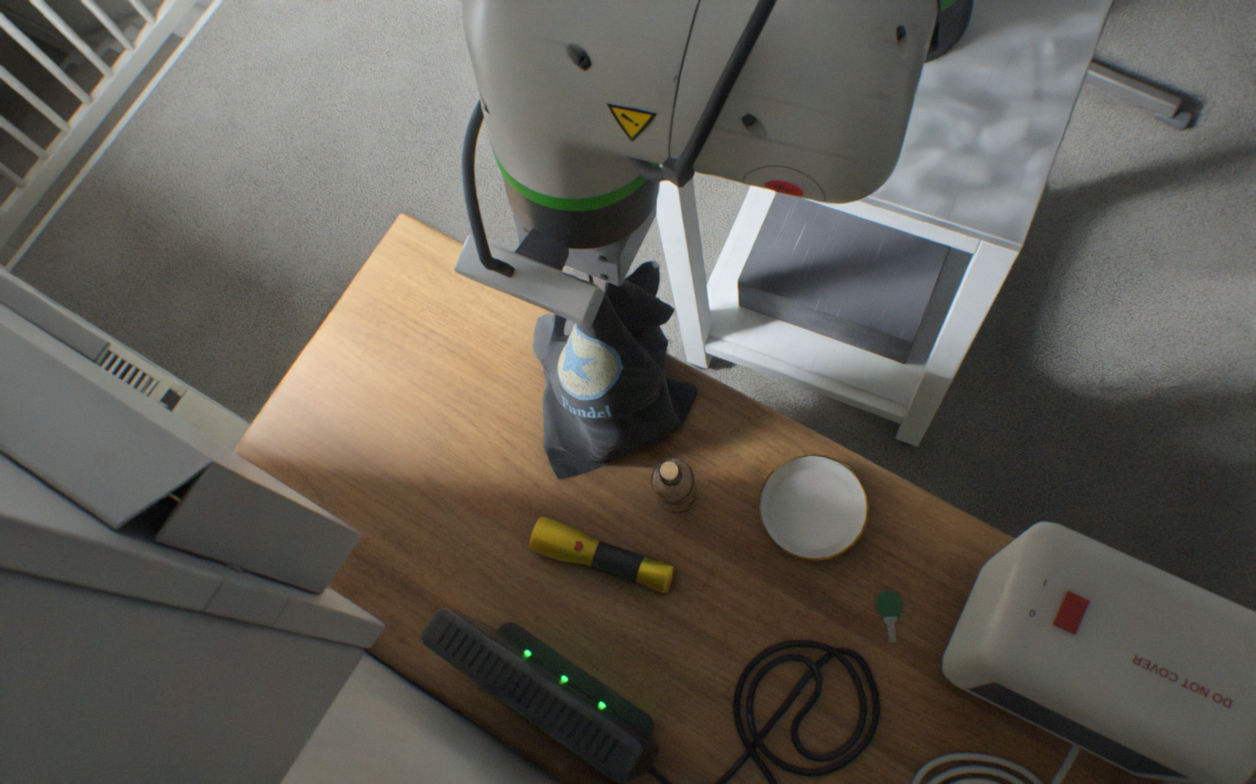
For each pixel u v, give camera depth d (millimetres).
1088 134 1945
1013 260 1090
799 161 524
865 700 948
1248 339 1798
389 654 1020
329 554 405
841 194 538
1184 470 1748
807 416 1857
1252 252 1841
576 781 964
